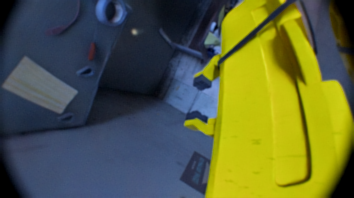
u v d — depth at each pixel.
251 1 0.111
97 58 0.518
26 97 0.316
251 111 0.071
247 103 0.075
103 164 0.467
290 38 0.054
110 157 0.526
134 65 1.802
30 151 0.317
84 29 0.411
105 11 0.406
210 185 0.069
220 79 0.106
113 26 0.511
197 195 0.535
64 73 0.417
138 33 1.575
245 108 0.075
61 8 0.310
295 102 0.055
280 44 0.074
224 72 0.104
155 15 1.669
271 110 0.062
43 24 0.287
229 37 0.120
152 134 0.961
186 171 0.692
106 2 0.391
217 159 0.073
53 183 0.282
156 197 0.436
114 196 0.360
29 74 0.302
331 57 1.190
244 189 0.053
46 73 0.351
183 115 2.208
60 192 0.272
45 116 0.405
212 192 0.065
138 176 0.501
